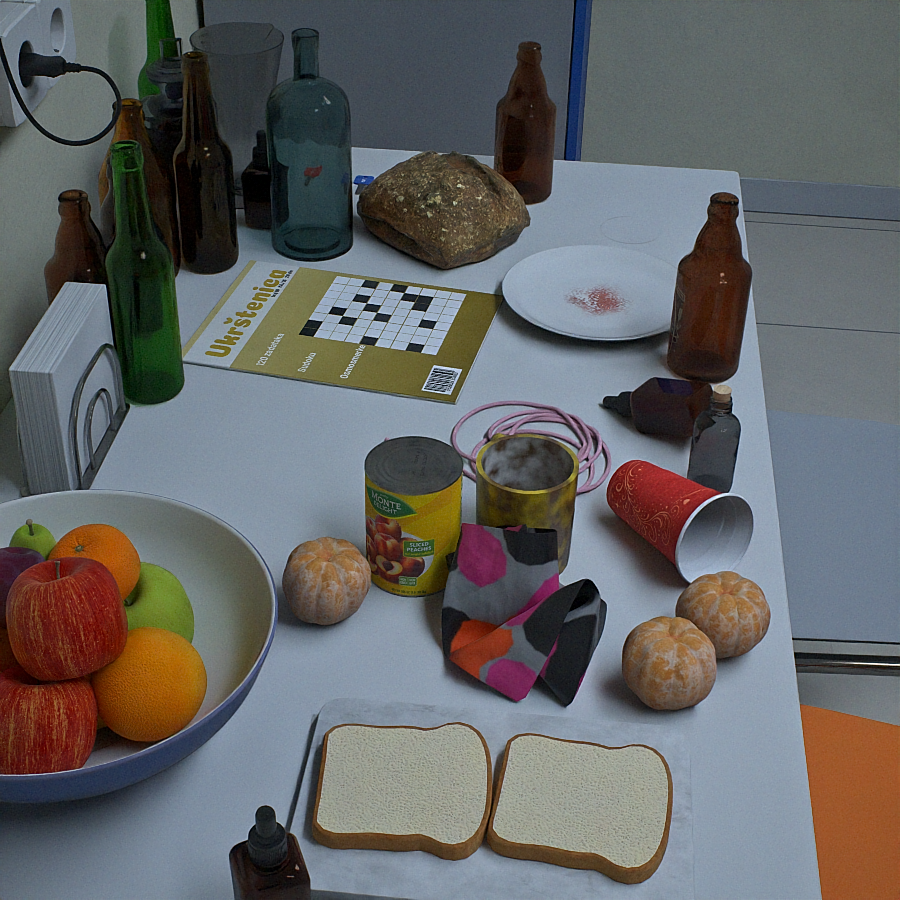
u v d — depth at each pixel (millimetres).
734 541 1223
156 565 1076
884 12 3130
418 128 2059
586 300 1568
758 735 1075
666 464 1343
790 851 991
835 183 3350
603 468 1337
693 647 1068
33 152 1455
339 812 979
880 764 1423
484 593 1130
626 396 1389
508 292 1554
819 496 1775
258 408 1403
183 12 1942
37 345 1242
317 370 1452
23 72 1294
